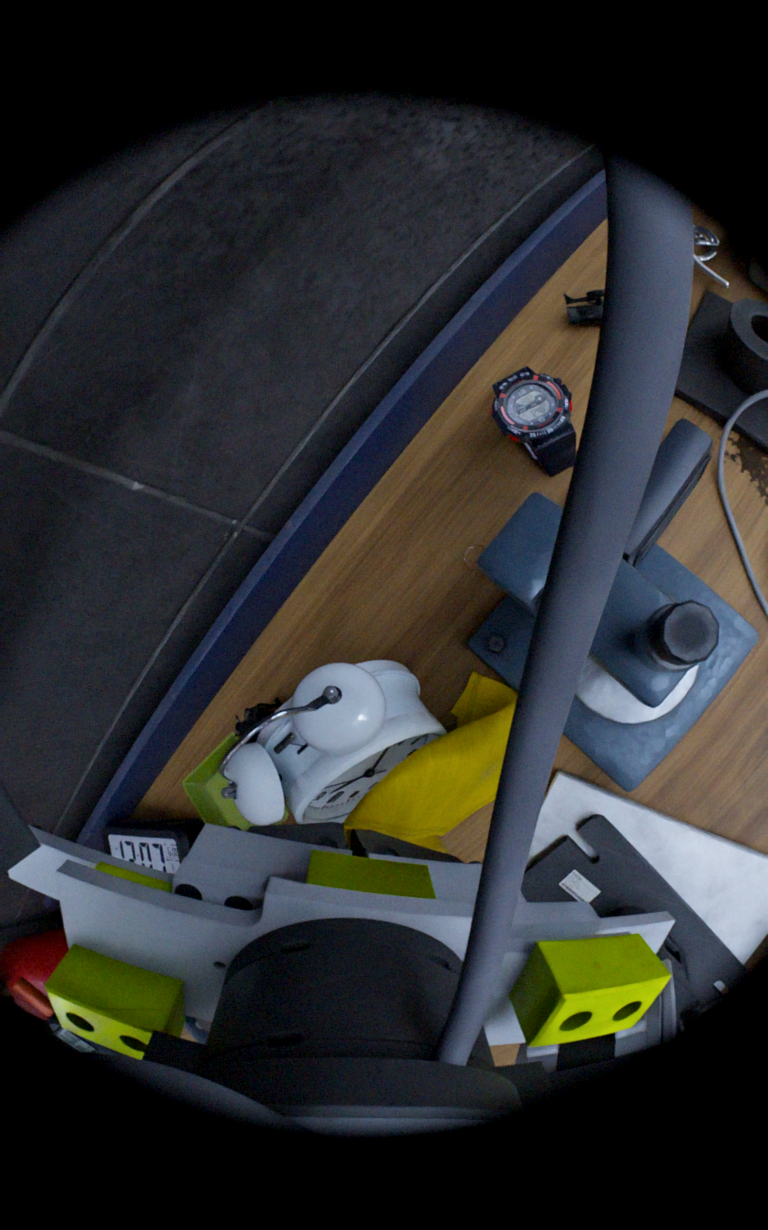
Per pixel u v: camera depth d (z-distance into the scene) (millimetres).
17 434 187
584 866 267
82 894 87
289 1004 64
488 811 321
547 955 84
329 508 366
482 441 353
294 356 274
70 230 134
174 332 211
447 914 89
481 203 262
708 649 104
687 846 247
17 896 451
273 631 416
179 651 395
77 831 461
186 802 441
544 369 337
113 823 436
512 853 51
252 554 379
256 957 81
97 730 381
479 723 274
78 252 146
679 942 226
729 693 259
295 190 187
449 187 237
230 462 301
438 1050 51
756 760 243
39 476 212
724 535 270
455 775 241
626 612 179
